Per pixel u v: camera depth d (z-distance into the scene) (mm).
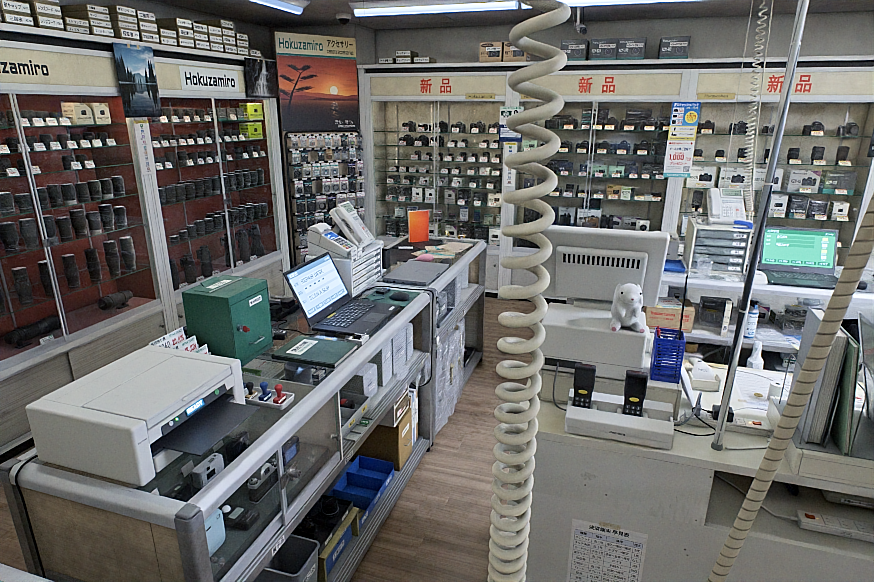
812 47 4466
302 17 4766
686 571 1562
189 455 1977
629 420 1510
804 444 1396
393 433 2668
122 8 3292
